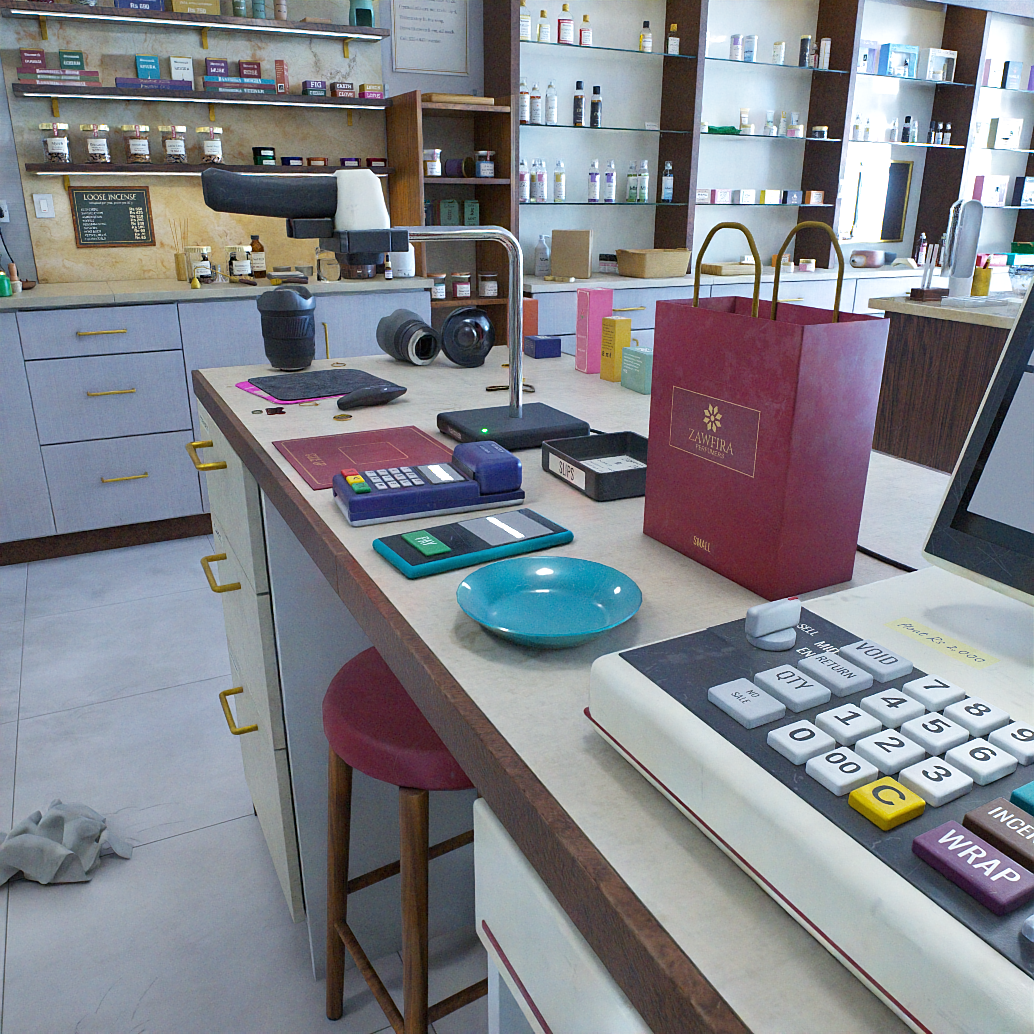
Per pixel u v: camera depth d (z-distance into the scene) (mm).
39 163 2855
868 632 490
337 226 880
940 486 900
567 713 502
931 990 289
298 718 1247
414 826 975
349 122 3410
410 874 991
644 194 3881
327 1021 1345
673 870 385
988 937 285
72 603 2719
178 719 2123
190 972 1428
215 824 1769
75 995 1382
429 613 621
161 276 3287
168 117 3131
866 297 4359
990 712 400
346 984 1410
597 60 3791
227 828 1758
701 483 688
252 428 1107
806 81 4310
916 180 4841
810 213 4465
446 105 3227
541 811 423
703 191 4006
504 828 473
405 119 3296
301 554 1171
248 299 3035
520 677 540
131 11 2835
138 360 2917
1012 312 2304
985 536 472
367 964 1196
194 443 1343
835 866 323
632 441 983
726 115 4166
